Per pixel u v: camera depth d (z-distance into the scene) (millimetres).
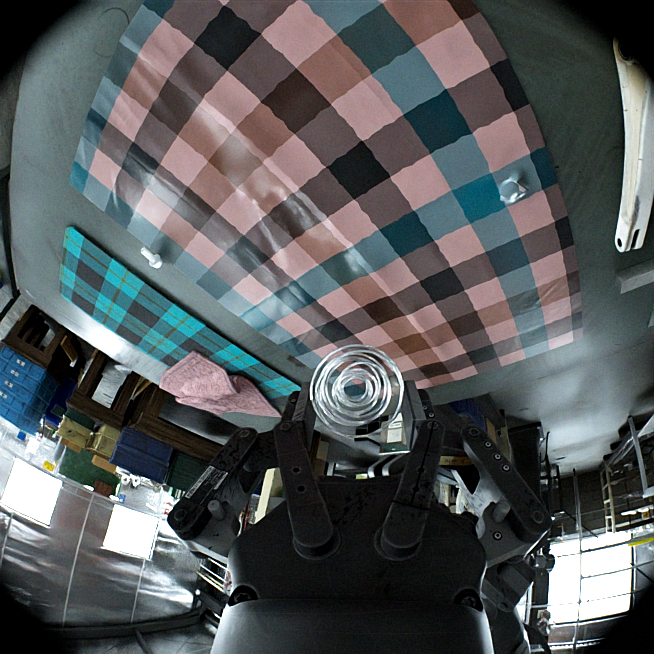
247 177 235
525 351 369
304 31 132
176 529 77
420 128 180
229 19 124
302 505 82
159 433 1559
